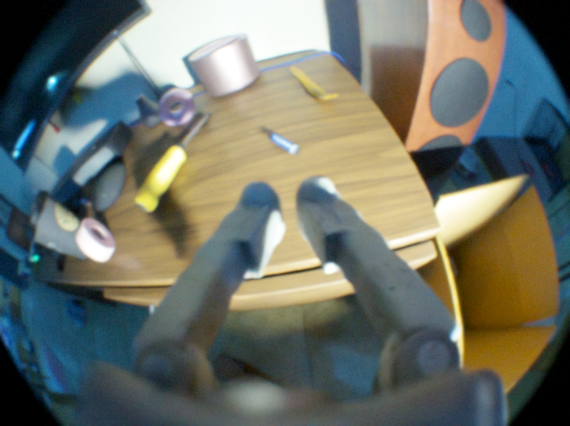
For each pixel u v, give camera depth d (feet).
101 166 1.138
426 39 0.430
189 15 0.873
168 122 1.028
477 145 2.365
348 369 1.676
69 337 2.445
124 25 0.527
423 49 0.488
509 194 0.741
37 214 0.439
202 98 1.186
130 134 1.235
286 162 0.759
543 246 0.459
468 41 0.336
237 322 2.150
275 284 0.660
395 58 0.728
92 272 0.780
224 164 0.829
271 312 2.132
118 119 1.534
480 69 0.433
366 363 1.660
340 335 1.869
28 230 0.388
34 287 4.246
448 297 0.606
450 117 0.773
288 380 1.745
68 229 0.681
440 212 0.800
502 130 1.964
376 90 1.129
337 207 0.296
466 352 0.881
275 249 0.625
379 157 0.684
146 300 0.746
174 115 1.022
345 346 1.803
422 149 1.016
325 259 0.265
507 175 1.688
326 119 0.821
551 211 1.255
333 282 0.623
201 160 0.879
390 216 0.586
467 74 0.499
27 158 0.842
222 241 0.255
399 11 0.449
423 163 1.156
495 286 1.025
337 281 0.622
